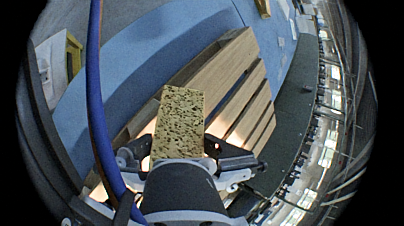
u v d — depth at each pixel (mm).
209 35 570
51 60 232
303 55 2635
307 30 1413
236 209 1717
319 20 7358
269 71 987
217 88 475
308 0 1675
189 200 52
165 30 451
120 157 95
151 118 368
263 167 117
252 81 601
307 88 1976
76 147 332
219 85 478
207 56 566
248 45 530
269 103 805
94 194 271
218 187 97
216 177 111
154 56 457
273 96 1135
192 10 486
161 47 462
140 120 399
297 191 3532
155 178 74
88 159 369
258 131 769
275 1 933
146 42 424
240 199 1830
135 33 390
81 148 347
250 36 527
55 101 290
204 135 191
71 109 307
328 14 5203
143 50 427
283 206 4750
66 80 323
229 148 146
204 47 572
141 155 153
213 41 584
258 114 712
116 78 396
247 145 725
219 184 97
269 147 1836
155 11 402
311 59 2370
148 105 444
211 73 444
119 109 426
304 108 1842
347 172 1789
